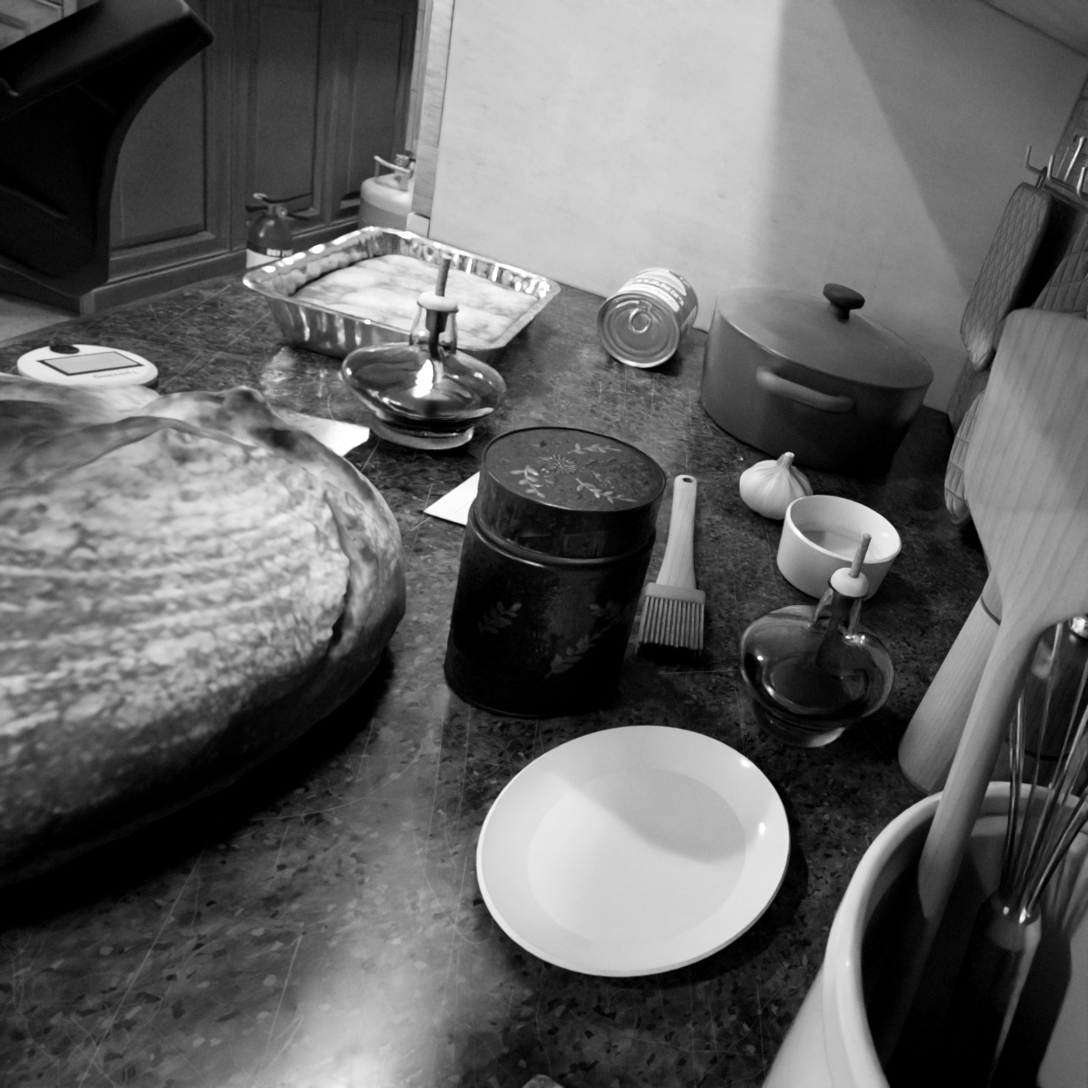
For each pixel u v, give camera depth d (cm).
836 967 17.1
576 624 35.9
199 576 26.8
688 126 81.1
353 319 53.6
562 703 38.0
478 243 82.8
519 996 27.7
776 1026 30.3
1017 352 18.0
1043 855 23.7
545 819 33.0
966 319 88.8
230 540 28.1
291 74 218.4
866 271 91.4
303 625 29.3
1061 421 17.6
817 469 72.9
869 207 88.1
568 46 76.0
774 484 59.7
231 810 29.1
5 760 22.5
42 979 23.3
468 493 49.3
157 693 25.1
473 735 35.5
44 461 25.4
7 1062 21.4
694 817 36.0
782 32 78.6
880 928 23.4
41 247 26.2
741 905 32.8
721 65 79.1
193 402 30.7
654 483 37.5
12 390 27.8
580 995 28.5
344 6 231.5
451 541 45.4
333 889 28.2
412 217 80.8
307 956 26.3
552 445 36.6
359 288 60.5
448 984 27.2
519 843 31.4
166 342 50.3
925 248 91.4
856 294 74.5
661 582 48.7
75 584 24.4
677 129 81.1
